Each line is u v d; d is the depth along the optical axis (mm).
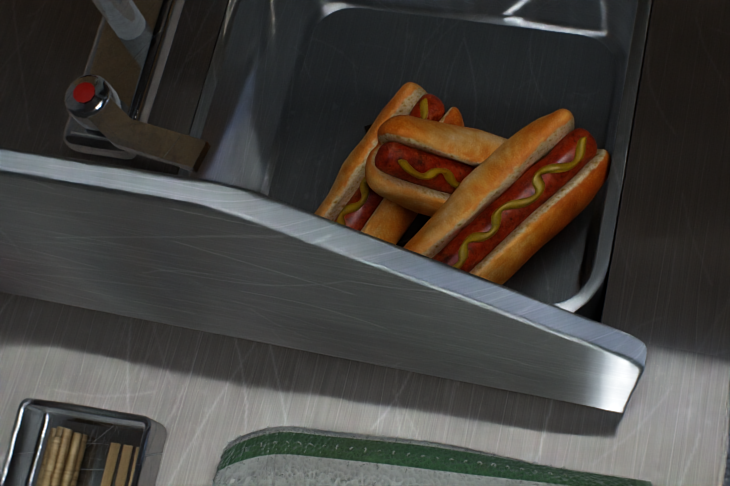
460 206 663
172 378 622
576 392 552
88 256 506
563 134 674
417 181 694
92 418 612
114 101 645
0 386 637
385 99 817
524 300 441
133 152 623
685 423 571
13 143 691
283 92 820
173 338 630
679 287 595
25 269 570
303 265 433
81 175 401
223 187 391
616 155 624
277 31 782
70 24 714
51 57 708
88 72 674
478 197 661
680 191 613
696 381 577
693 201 610
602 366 483
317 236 401
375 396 601
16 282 613
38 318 647
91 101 635
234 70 709
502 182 663
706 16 646
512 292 438
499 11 817
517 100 800
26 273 580
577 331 451
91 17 714
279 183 807
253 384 614
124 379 626
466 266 659
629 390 518
